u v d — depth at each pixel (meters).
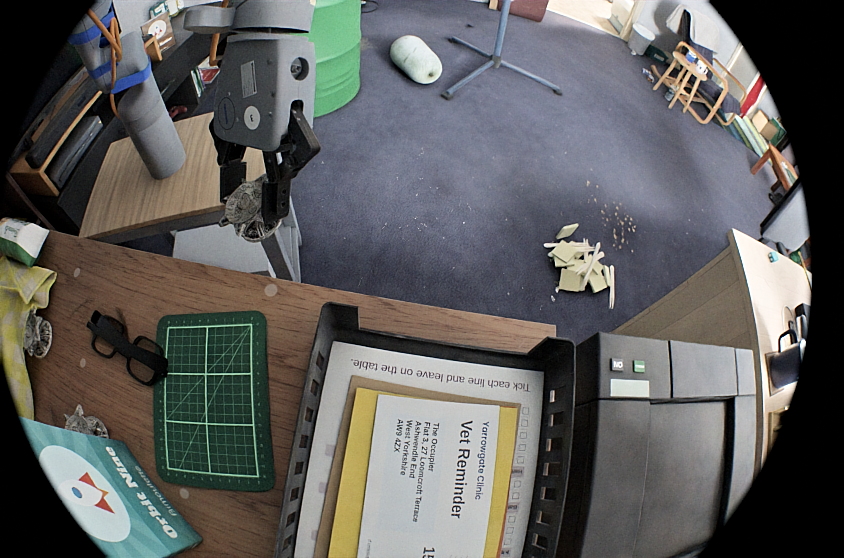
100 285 0.347
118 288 0.348
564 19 2.683
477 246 1.364
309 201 1.395
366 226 1.363
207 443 0.288
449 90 1.732
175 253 0.974
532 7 2.380
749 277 0.523
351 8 1.240
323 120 1.615
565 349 0.316
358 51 1.539
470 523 0.263
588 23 2.767
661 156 1.811
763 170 2.167
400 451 0.290
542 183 1.548
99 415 0.278
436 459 0.289
